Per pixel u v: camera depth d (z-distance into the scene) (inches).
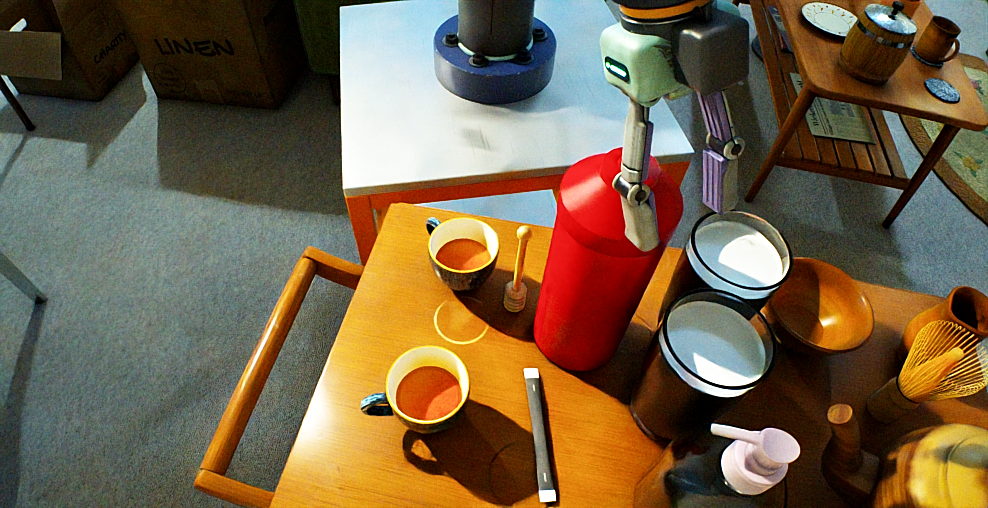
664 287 21.28
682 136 27.74
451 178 26.22
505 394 18.77
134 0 61.04
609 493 16.82
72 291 54.70
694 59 8.24
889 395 17.02
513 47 28.30
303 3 59.14
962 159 64.99
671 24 8.45
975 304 17.13
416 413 17.28
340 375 19.24
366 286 21.44
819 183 62.73
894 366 19.07
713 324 15.00
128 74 77.02
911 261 55.91
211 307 53.48
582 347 17.77
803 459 17.23
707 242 16.68
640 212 11.07
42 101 74.11
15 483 43.04
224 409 47.32
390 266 21.99
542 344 19.19
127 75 76.88
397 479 17.15
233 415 18.79
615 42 9.10
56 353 50.46
